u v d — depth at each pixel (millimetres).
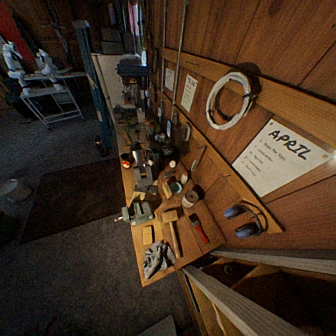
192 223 791
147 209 722
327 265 253
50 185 1799
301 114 267
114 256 1323
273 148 365
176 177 1042
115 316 1017
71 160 2177
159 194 921
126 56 1329
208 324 529
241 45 368
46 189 1749
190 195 812
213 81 529
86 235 1427
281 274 414
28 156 2139
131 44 1472
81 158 2233
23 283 1074
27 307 976
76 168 2064
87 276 1179
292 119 287
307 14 219
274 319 189
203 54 536
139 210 696
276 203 397
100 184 1908
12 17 2364
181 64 702
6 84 2310
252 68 358
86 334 925
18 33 2637
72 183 1865
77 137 2628
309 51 234
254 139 419
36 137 2513
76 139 2581
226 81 399
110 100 1679
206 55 521
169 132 1198
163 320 1021
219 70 460
